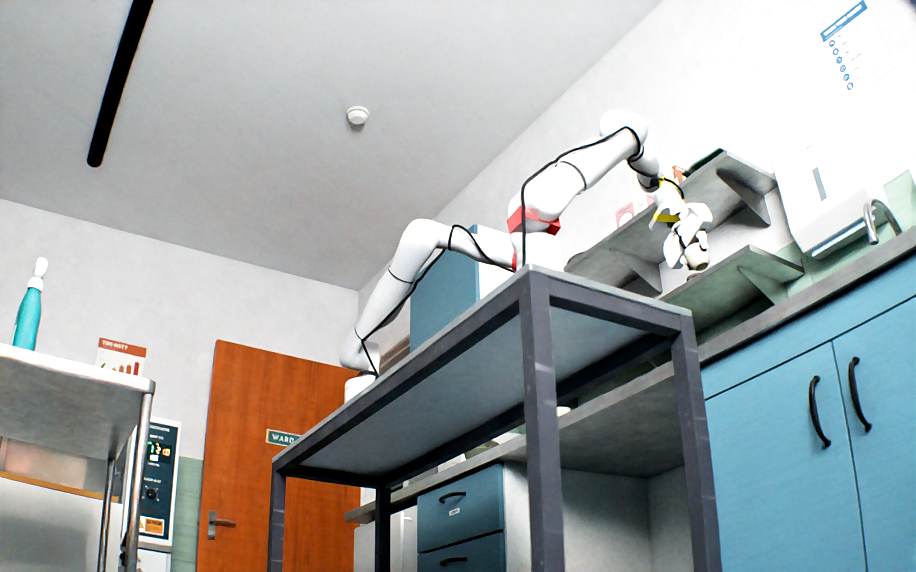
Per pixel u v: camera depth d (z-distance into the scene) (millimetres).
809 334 1388
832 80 2154
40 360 1464
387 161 4001
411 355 1546
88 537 2322
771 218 2295
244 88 3476
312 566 4120
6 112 3482
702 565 1178
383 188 4211
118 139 3750
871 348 1248
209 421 4166
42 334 3995
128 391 1562
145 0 2861
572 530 2254
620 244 2605
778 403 1415
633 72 3102
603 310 1287
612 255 2669
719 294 2237
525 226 1548
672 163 2776
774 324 1453
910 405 1145
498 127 3769
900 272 1225
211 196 4235
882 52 1981
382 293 2118
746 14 2554
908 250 1200
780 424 1397
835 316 1341
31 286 1593
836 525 1217
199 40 3183
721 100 2602
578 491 2327
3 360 1429
